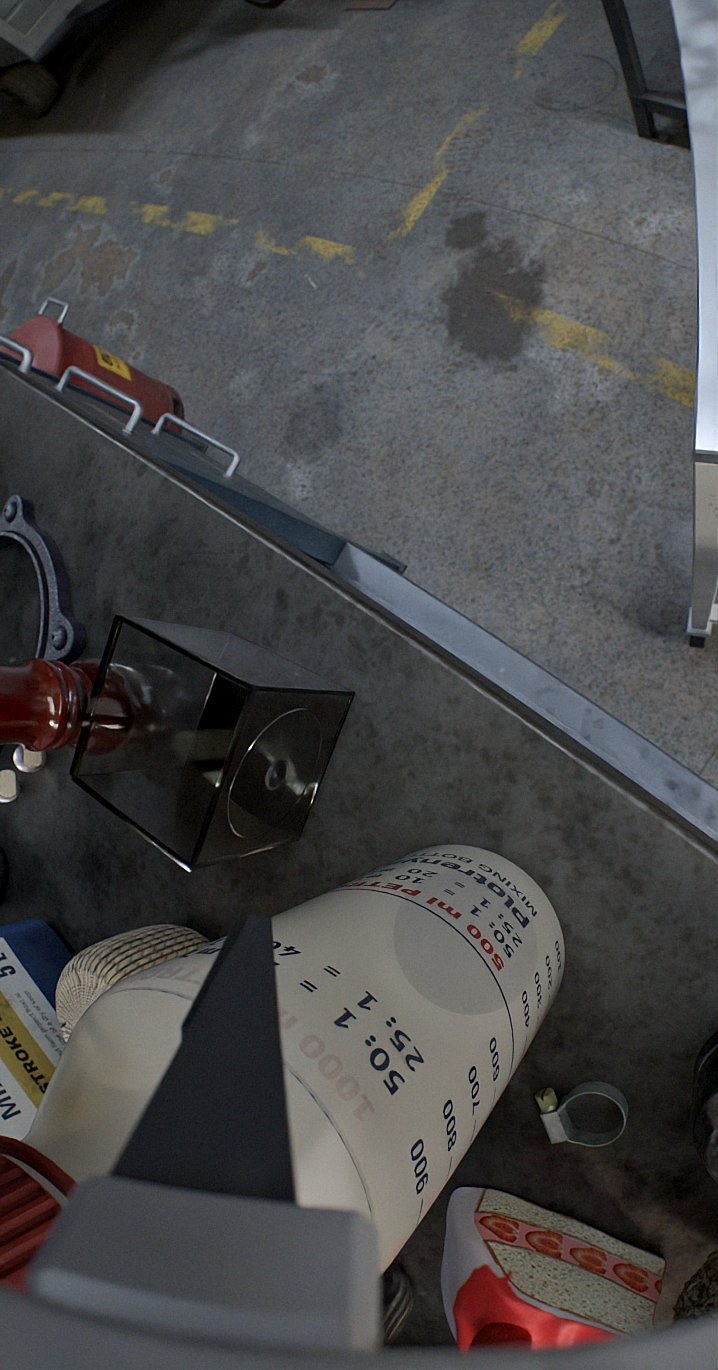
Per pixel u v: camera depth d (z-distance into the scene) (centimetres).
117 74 193.7
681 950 22.9
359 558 105.4
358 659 29.9
